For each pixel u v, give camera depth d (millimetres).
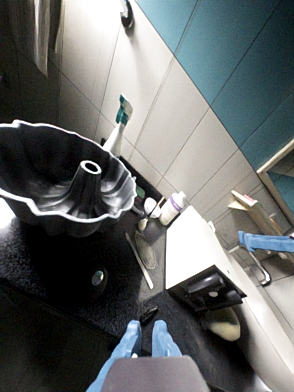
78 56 319
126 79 325
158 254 308
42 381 381
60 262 150
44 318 466
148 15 260
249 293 450
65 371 424
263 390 263
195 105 324
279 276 480
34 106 409
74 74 341
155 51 287
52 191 200
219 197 445
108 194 310
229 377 221
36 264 133
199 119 338
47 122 429
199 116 335
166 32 268
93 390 53
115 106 362
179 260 255
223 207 463
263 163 361
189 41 268
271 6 225
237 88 291
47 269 137
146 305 196
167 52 284
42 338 433
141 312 183
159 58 292
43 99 392
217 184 422
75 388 417
